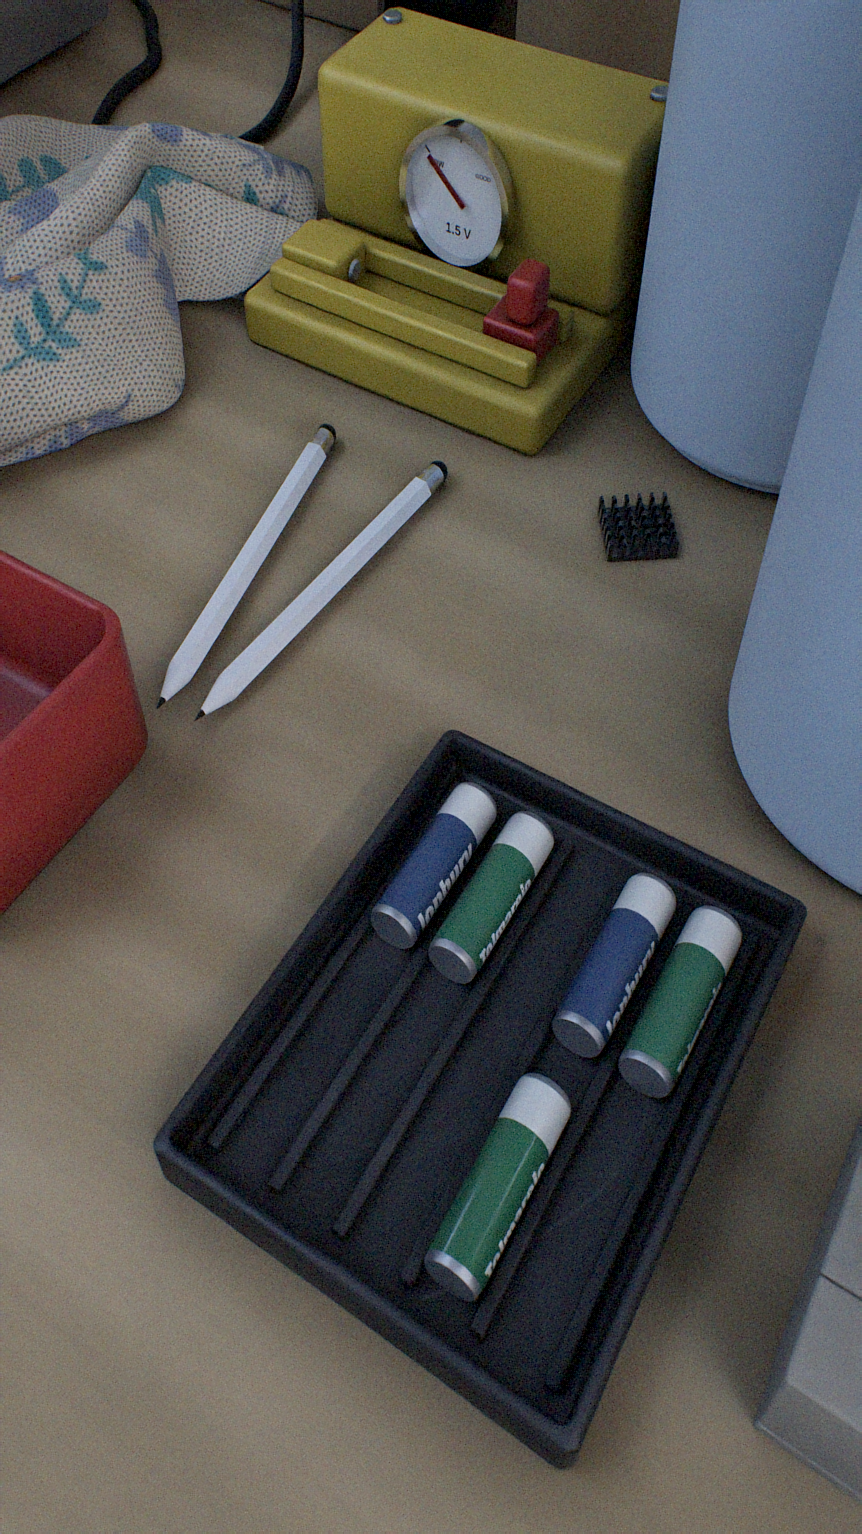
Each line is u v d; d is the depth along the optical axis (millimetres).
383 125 481
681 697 391
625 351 503
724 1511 259
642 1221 289
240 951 338
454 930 319
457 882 345
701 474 457
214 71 649
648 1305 282
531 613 415
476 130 458
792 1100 310
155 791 371
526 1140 285
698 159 392
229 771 376
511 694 393
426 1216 290
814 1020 323
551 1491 261
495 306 462
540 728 384
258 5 692
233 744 382
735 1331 279
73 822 354
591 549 434
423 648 406
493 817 348
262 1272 287
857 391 268
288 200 536
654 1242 274
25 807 331
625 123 452
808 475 296
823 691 309
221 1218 292
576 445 468
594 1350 272
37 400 446
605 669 399
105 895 349
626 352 503
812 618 304
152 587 424
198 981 332
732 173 381
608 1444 266
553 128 451
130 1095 313
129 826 364
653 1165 293
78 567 431
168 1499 261
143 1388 273
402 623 413
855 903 345
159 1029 324
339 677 399
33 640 379
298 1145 297
